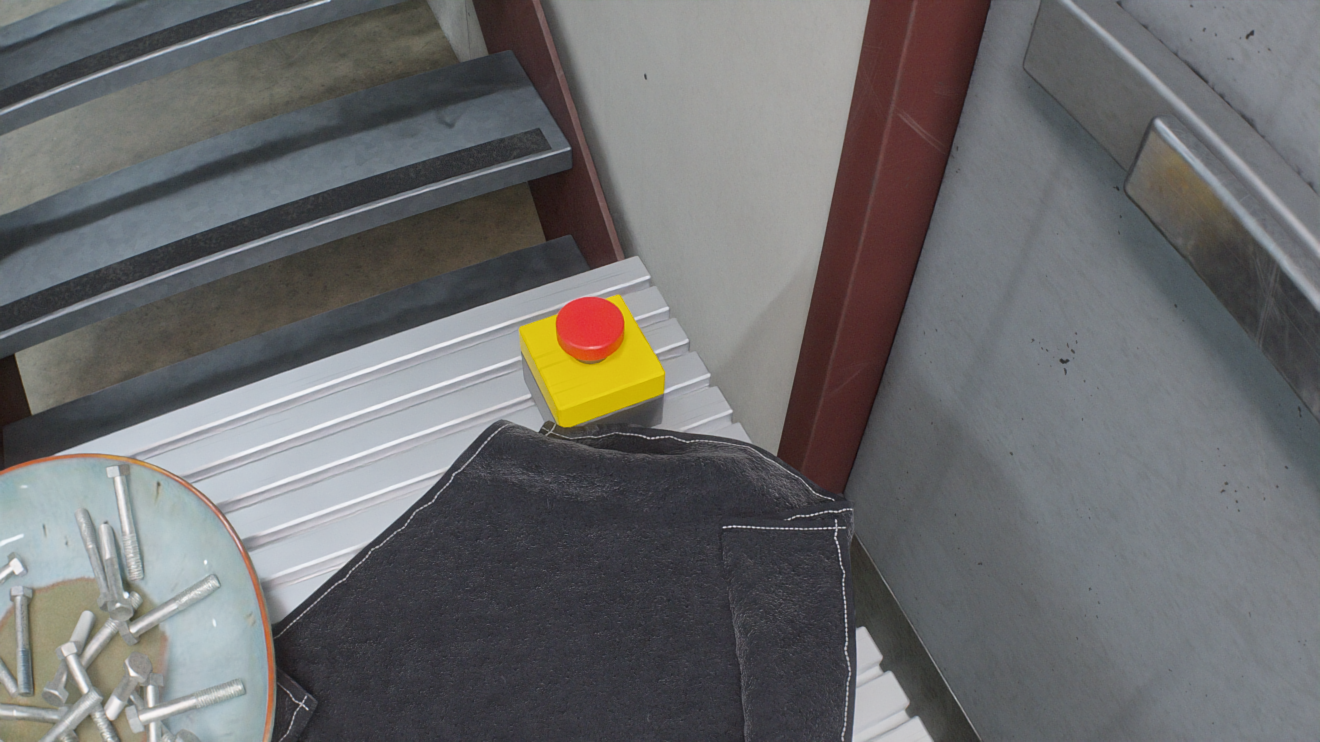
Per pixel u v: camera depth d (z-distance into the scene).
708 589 0.600
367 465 0.647
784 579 0.594
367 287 1.794
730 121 1.034
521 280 1.561
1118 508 0.739
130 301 1.303
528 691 0.558
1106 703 0.816
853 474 1.173
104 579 0.557
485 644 0.574
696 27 1.032
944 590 1.048
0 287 1.285
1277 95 0.486
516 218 1.903
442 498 0.629
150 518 0.586
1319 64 0.450
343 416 0.669
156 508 0.584
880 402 1.060
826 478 1.170
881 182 0.806
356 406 0.674
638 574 0.604
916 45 0.704
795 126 0.911
